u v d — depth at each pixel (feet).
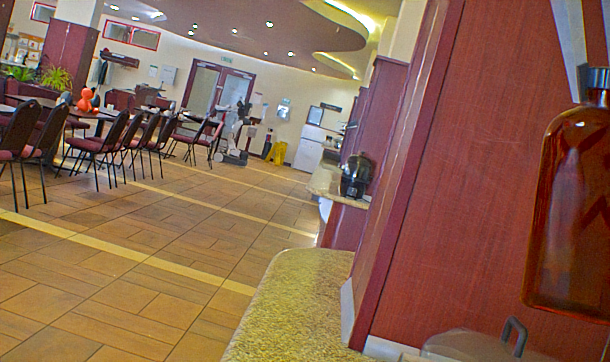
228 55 67.716
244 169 51.755
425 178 4.755
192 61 68.225
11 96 26.225
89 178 28.939
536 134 4.625
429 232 4.773
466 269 4.750
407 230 4.794
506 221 4.691
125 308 14.165
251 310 5.213
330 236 16.548
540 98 4.606
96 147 26.434
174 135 43.706
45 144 20.932
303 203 40.618
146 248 19.695
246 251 23.027
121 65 67.987
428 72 4.721
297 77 66.889
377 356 4.817
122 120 26.768
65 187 25.448
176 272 18.026
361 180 16.092
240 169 50.900
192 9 39.354
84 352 11.406
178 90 68.637
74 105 31.365
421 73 5.481
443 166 4.732
